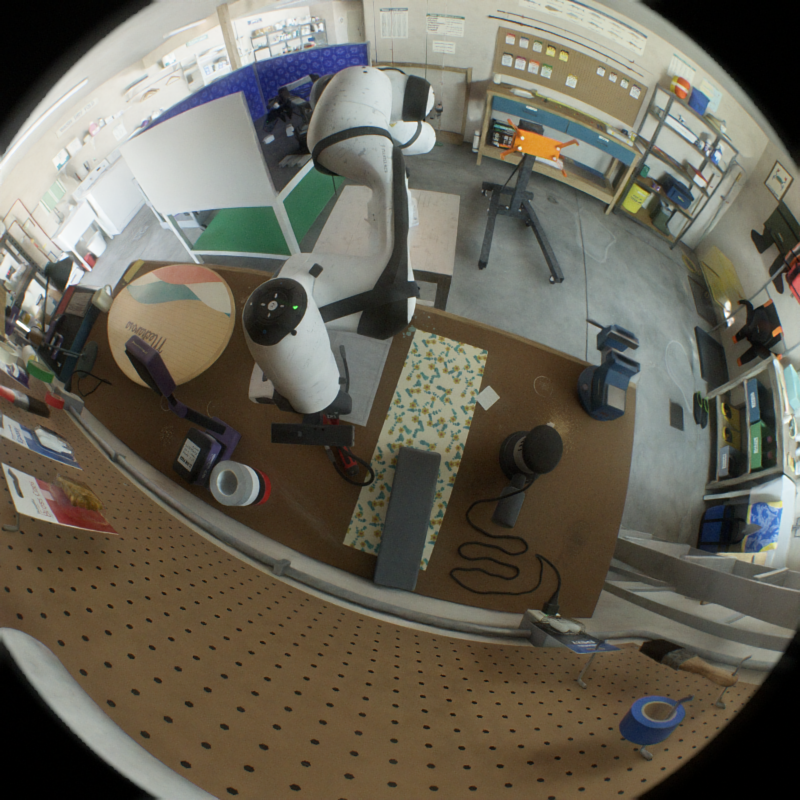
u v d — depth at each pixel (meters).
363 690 0.176
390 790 0.059
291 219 1.843
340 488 0.677
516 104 1.583
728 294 1.660
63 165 0.994
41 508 0.100
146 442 0.708
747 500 1.051
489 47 1.315
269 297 0.276
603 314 1.854
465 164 2.401
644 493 1.467
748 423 1.069
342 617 0.328
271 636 0.217
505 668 0.256
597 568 0.592
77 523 0.136
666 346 1.784
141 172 0.998
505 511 0.593
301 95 1.635
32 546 0.079
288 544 0.636
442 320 0.800
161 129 0.731
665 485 1.469
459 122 2.362
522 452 0.581
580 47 0.874
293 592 0.351
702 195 1.470
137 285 0.826
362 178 0.323
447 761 0.092
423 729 0.132
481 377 0.750
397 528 0.601
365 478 0.682
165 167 1.001
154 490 0.487
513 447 0.652
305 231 1.793
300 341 0.285
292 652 0.204
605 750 0.062
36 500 0.100
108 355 0.808
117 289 0.914
